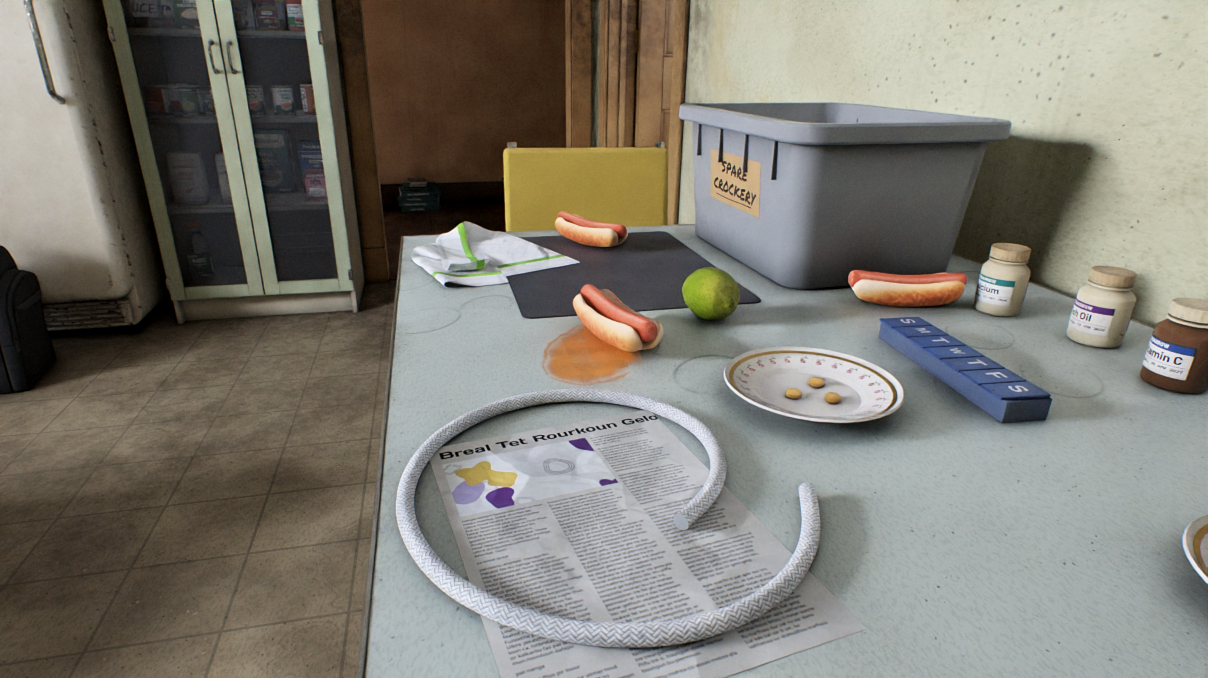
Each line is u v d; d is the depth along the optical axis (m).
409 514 0.417
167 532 1.594
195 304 2.835
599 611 0.360
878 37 1.251
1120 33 0.820
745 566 0.393
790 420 0.553
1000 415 0.565
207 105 2.546
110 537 1.575
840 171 0.799
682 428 0.539
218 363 2.464
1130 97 0.814
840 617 0.358
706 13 1.984
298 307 2.934
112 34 2.395
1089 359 0.674
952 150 0.826
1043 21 0.919
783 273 0.864
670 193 2.343
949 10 1.079
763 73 1.681
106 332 2.723
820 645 0.341
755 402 0.547
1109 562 0.400
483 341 0.699
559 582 0.379
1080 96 0.876
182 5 2.497
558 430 0.533
